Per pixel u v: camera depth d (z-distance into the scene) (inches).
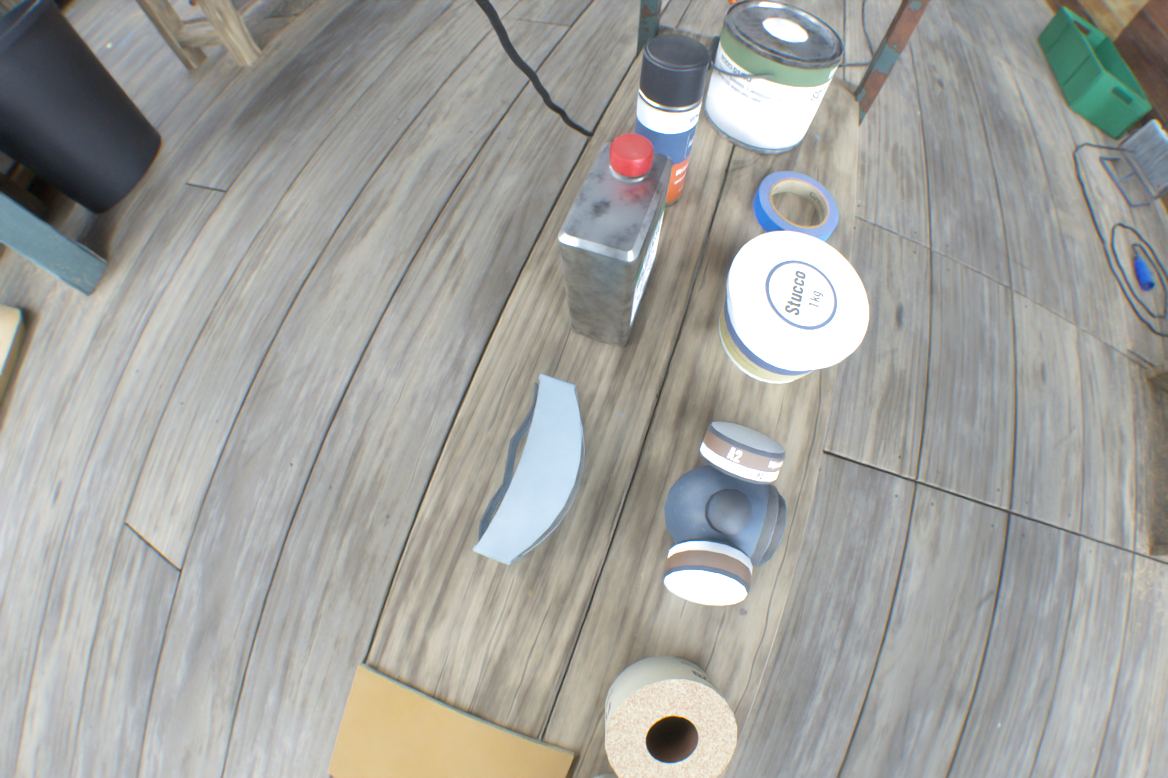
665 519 16.92
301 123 37.52
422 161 35.46
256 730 21.25
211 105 39.60
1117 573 25.40
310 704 22.36
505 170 35.12
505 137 36.36
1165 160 33.69
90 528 24.31
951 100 41.95
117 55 47.77
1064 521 27.01
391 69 39.90
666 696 12.55
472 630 15.43
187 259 32.38
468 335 30.51
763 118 20.58
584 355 18.90
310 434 28.00
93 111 26.61
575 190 21.57
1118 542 26.28
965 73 44.60
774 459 14.62
